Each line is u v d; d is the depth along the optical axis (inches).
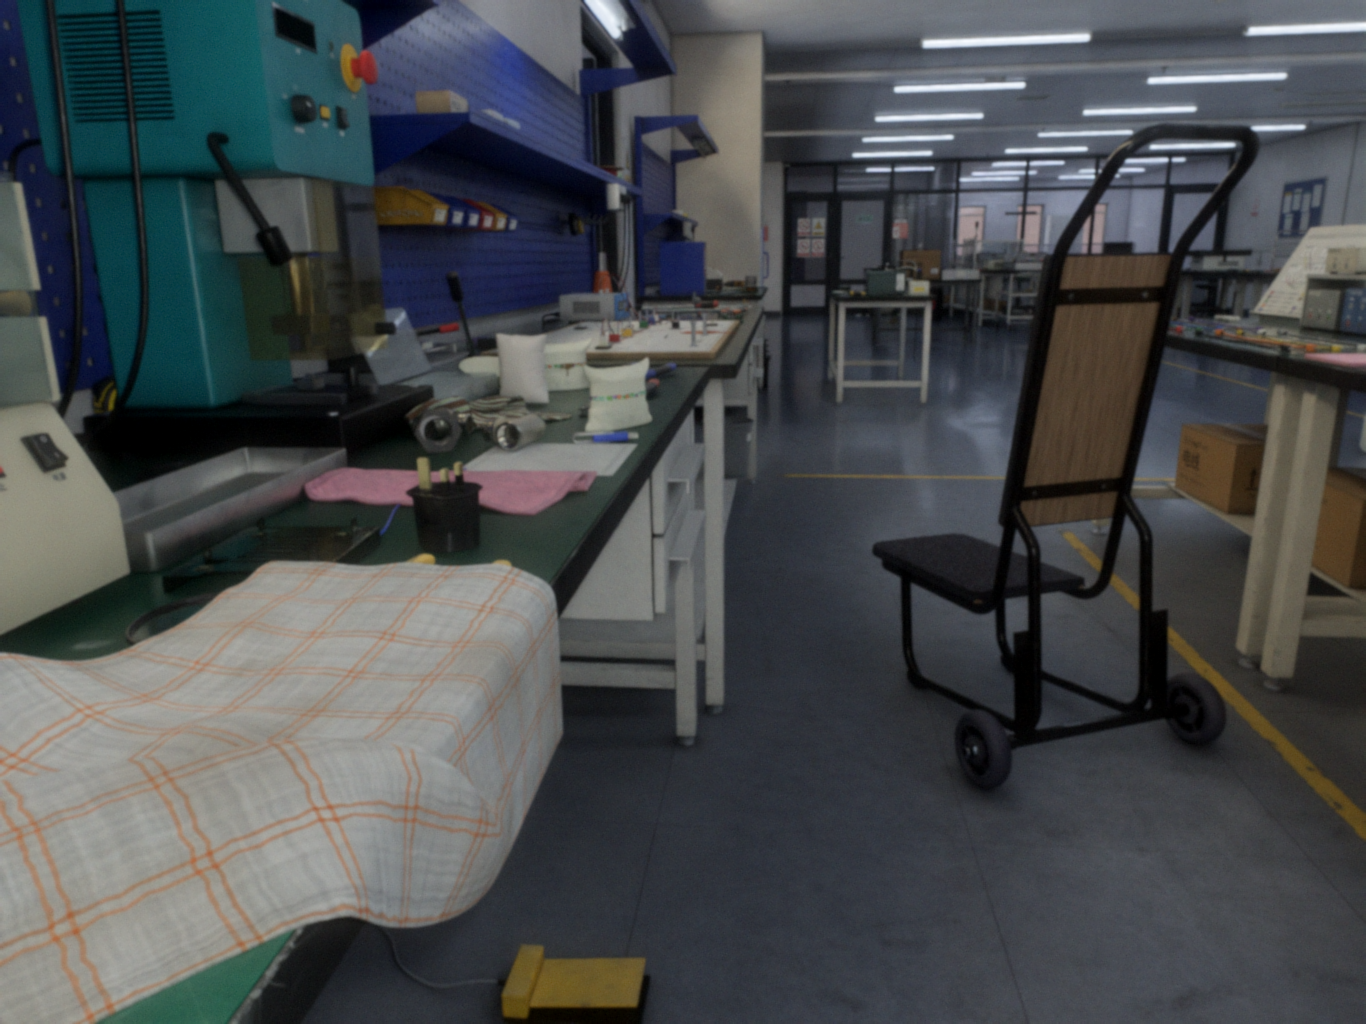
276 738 16.25
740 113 286.30
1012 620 105.35
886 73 338.85
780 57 317.28
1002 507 74.78
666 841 66.18
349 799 13.85
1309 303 110.18
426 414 41.06
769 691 88.93
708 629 82.57
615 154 205.28
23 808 12.69
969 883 61.26
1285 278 125.45
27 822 12.43
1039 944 55.75
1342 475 99.33
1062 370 70.74
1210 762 75.37
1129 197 826.35
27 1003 10.58
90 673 17.59
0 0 41.13
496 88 110.85
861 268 679.69
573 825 68.23
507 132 84.02
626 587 57.94
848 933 56.89
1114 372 72.32
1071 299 68.21
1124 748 77.71
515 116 118.70
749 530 141.93
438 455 40.96
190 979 11.00
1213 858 63.42
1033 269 496.06
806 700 87.00
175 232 39.65
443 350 69.91
